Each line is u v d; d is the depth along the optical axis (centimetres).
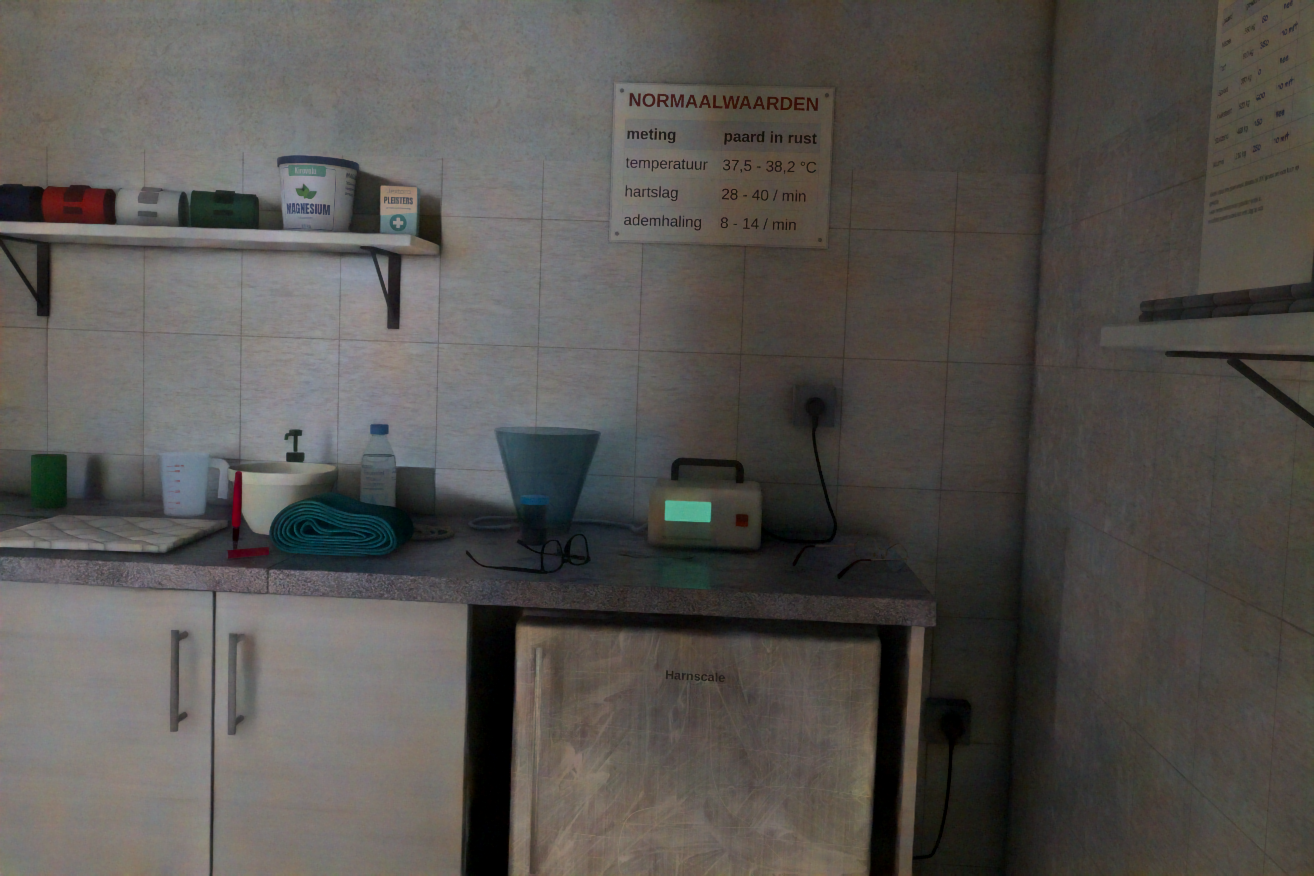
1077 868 193.1
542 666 177.5
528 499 209.9
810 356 236.3
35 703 190.0
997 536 236.6
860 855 180.6
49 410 246.5
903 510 237.3
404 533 198.8
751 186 234.2
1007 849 238.8
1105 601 184.4
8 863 192.2
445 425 241.7
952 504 236.7
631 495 240.4
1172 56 165.5
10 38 241.6
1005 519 236.2
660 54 234.0
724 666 179.8
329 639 186.4
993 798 240.3
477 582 180.2
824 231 234.0
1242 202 140.1
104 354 245.0
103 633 188.5
